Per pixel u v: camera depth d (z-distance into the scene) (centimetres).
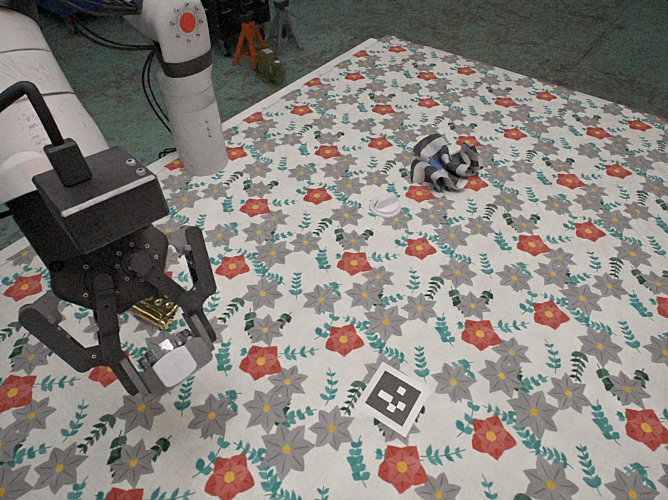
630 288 68.7
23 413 53.3
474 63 122.7
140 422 52.8
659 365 59.7
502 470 50.1
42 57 26.1
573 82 272.0
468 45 306.9
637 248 74.8
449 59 124.1
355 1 362.6
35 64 25.6
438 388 56.7
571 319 64.5
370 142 94.8
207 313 63.8
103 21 321.5
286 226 76.5
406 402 55.3
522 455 51.2
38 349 59.2
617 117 104.4
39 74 25.7
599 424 53.9
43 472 48.8
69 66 271.4
